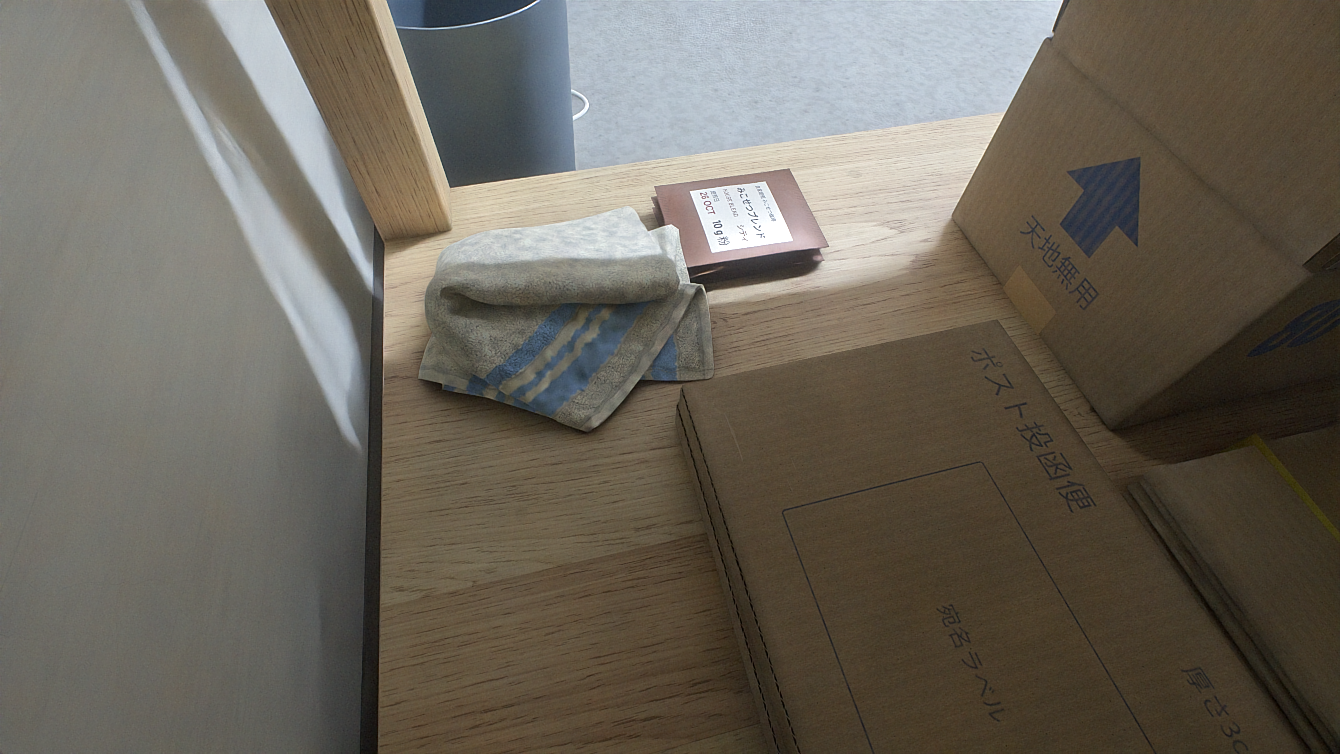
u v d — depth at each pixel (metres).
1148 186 0.373
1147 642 0.306
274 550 0.350
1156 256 0.377
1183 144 0.348
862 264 0.523
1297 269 0.308
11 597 0.193
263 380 0.374
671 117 0.917
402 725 0.329
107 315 0.256
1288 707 0.329
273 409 0.379
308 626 0.372
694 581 0.374
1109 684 0.295
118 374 0.256
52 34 0.255
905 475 0.353
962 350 0.405
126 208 0.280
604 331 0.441
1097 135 0.399
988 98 0.959
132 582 0.242
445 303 0.403
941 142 0.618
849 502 0.344
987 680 0.295
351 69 0.410
